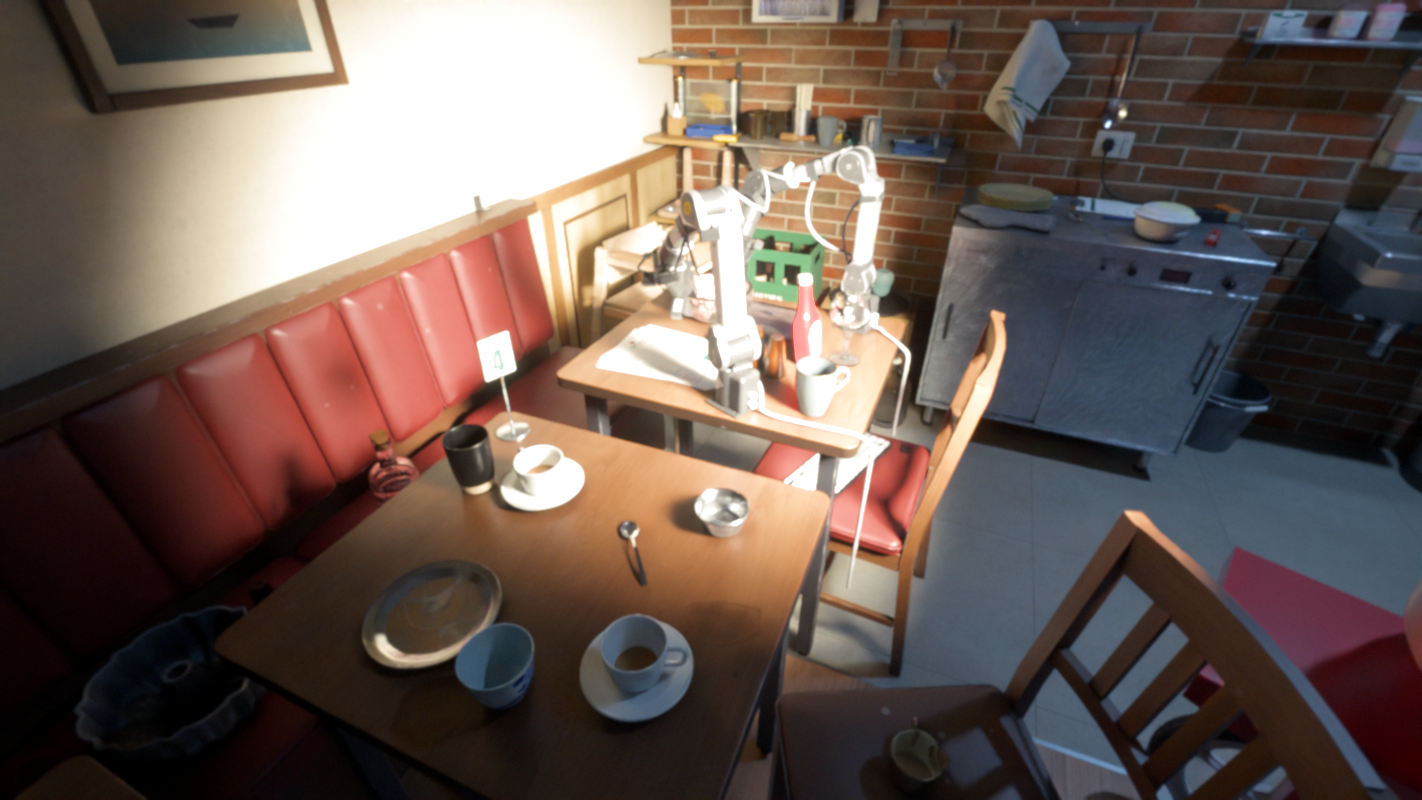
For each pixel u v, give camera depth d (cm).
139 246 109.6
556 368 200.8
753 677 75.9
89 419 102.1
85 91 97.0
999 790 91.0
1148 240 190.3
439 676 76.0
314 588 87.6
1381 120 191.8
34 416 93.3
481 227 173.0
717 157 286.1
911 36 231.9
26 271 96.4
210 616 108.2
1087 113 222.2
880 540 136.1
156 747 89.1
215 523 121.9
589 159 231.1
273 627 81.9
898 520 140.7
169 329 114.4
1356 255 192.1
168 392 112.4
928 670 158.4
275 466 131.5
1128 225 203.8
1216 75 203.0
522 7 183.1
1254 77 199.1
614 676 70.8
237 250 125.1
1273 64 195.7
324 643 79.9
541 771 66.4
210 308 122.7
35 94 92.9
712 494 100.1
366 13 139.2
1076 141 227.8
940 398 238.4
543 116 202.3
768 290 272.5
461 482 102.7
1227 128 208.7
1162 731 120.2
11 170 92.3
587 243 241.4
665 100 274.2
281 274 134.5
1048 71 215.8
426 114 160.3
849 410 126.8
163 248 113.1
